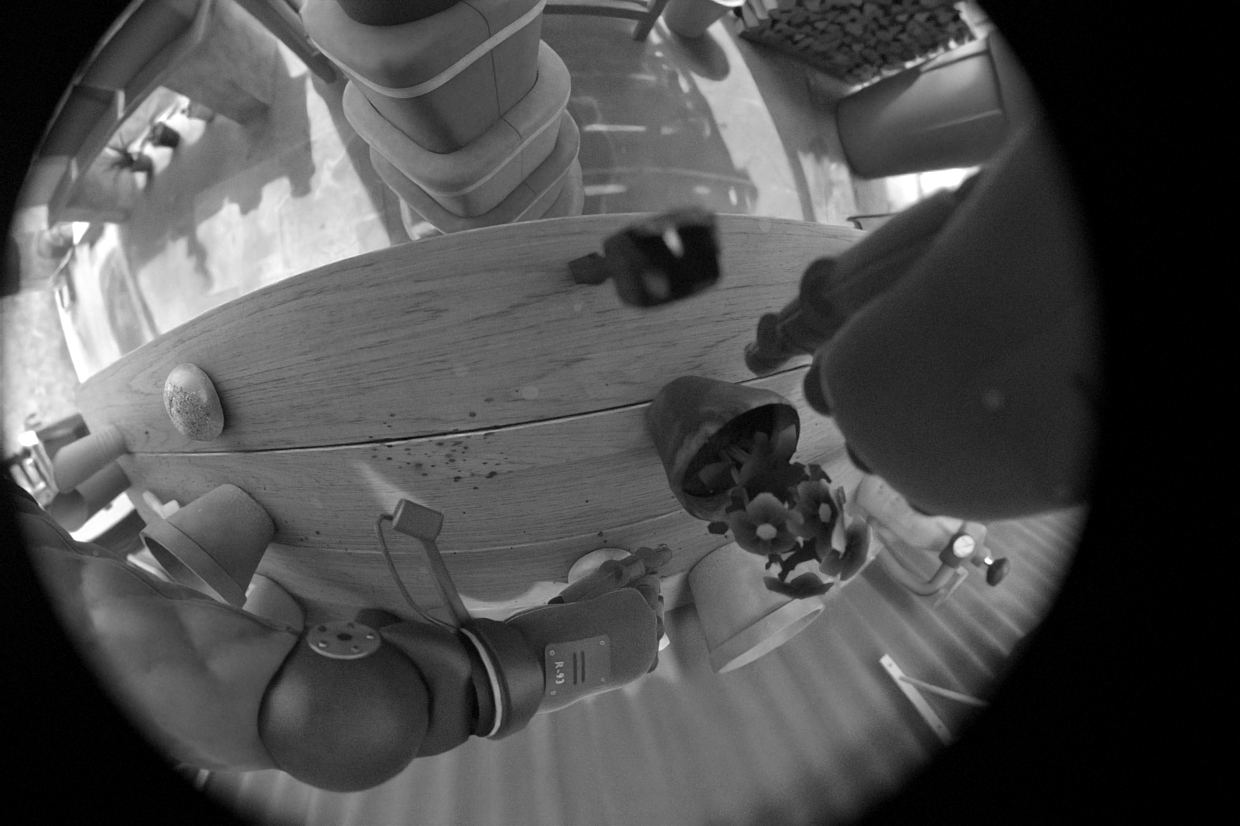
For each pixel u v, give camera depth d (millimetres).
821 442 247
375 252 146
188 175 551
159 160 462
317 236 777
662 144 806
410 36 115
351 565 230
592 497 221
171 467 170
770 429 149
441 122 209
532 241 155
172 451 164
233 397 159
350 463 189
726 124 786
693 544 267
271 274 785
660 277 50
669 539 256
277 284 141
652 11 499
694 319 181
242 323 144
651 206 878
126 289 598
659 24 627
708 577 255
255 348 151
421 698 61
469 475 201
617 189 850
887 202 923
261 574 236
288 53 487
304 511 201
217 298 762
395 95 152
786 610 164
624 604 133
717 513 148
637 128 782
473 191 330
